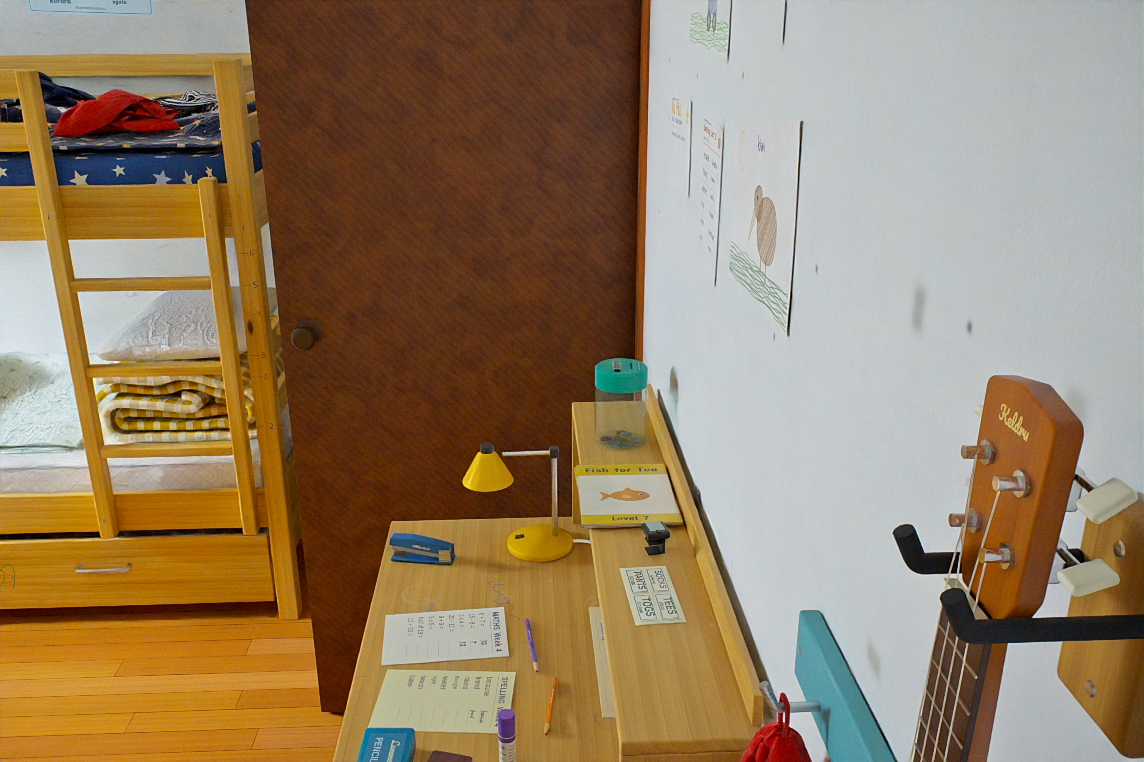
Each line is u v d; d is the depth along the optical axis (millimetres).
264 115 2116
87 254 3644
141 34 3398
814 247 916
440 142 2151
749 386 1191
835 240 854
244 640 2958
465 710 1548
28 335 3737
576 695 1582
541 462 2419
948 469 636
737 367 1256
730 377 1299
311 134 2134
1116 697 428
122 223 2639
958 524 430
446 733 1501
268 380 2788
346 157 2153
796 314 981
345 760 1448
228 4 3378
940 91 636
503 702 1565
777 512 1071
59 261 2619
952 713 440
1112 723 431
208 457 2933
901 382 712
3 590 2988
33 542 2940
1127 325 445
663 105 1845
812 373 931
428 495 2436
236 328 3018
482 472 1929
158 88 3460
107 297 3701
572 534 2069
